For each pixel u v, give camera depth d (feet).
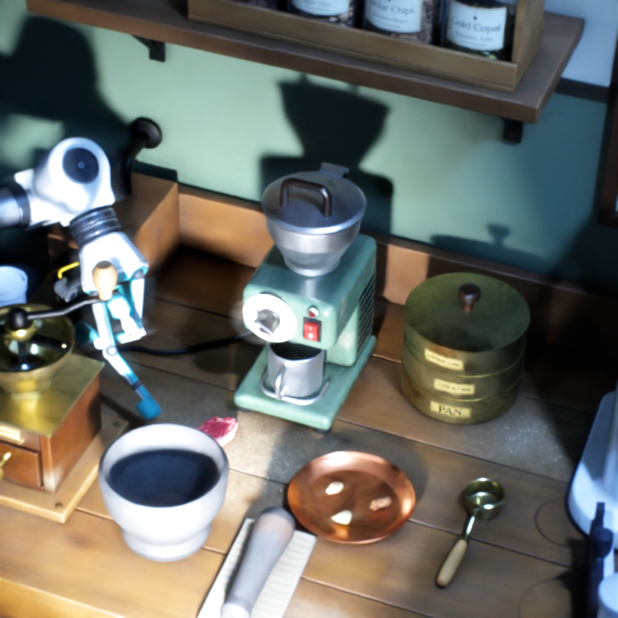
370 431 7.233
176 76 7.698
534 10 6.330
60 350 6.630
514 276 7.547
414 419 7.295
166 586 6.561
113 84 7.853
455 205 7.548
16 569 6.612
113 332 7.690
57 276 7.622
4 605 6.664
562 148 7.186
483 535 6.793
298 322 6.951
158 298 7.883
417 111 7.341
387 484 6.983
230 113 7.706
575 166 7.213
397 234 7.755
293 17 6.521
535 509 6.906
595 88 6.967
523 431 7.251
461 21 6.299
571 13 6.821
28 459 6.752
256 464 7.071
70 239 7.576
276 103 7.584
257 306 6.978
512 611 6.499
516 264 7.611
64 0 6.814
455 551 6.652
